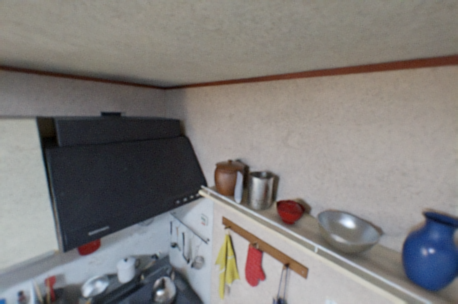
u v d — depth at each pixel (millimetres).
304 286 853
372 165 620
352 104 638
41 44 543
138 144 1077
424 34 364
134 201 927
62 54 645
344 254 575
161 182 1059
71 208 768
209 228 1323
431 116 513
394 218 596
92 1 302
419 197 550
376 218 630
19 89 958
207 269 1408
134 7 314
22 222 810
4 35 481
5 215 769
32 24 404
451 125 490
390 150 583
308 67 664
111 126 989
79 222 764
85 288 1327
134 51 569
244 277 1133
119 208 874
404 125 553
